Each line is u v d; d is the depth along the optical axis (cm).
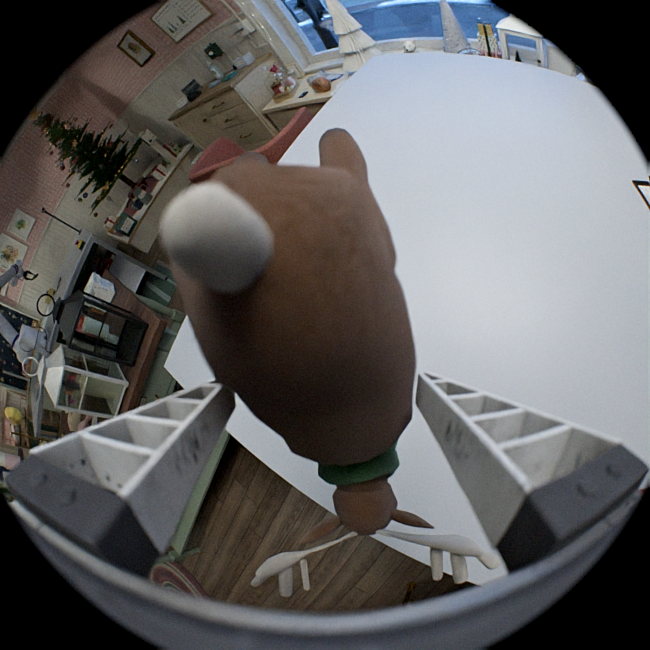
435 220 41.0
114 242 335.0
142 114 225.1
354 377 5.9
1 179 130.9
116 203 314.0
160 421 6.0
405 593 79.6
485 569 21.9
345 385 6.0
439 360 34.9
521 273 32.7
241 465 136.0
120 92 179.0
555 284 29.8
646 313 20.3
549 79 36.3
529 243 33.0
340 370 5.5
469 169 40.8
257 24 94.7
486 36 54.3
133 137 285.8
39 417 137.0
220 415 8.2
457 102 46.8
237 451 139.7
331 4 64.7
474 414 7.3
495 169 38.5
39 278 243.0
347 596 88.7
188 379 54.1
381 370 6.3
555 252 30.7
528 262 32.5
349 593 89.1
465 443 5.7
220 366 5.3
